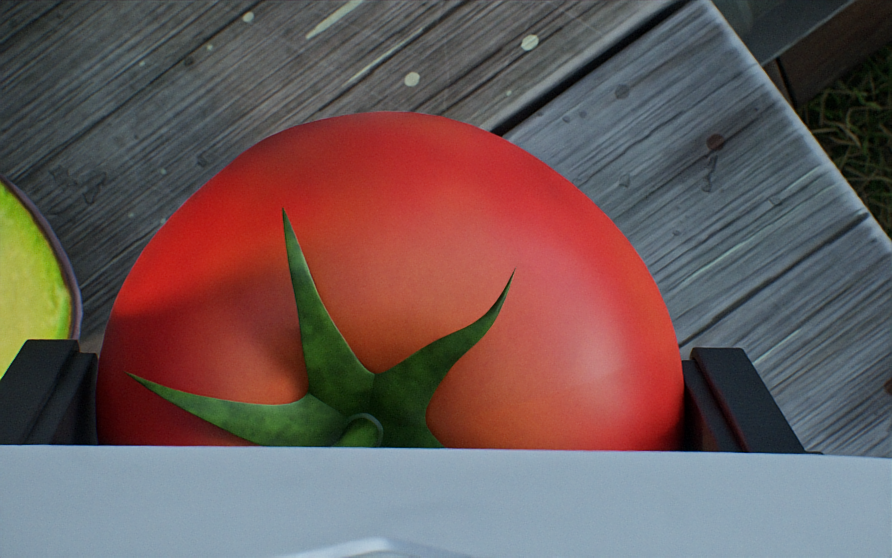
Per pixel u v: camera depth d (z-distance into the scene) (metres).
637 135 0.530
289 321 0.180
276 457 0.131
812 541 0.119
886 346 0.503
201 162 0.560
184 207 0.191
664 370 0.188
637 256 0.195
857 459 0.134
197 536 0.116
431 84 0.548
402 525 0.119
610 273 0.186
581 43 0.540
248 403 0.180
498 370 0.179
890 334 0.503
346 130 0.189
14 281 0.528
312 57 0.558
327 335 0.178
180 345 0.182
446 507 0.122
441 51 0.549
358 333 0.179
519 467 0.130
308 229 0.180
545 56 0.542
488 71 0.545
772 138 0.521
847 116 1.424
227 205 0.185
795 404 0.505
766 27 1.292
